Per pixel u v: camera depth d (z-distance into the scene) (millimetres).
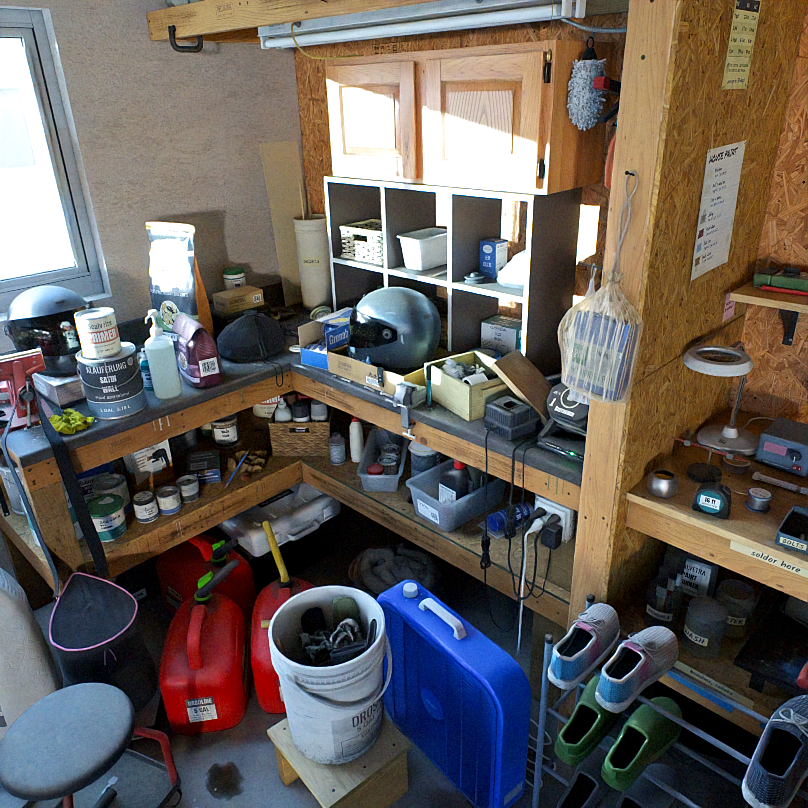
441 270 2342
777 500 1553
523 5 1688
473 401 1950
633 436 1539
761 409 1945
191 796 1923
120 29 2323
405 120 2106
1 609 1964
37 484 1933
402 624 1870
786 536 1386
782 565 1412
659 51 1204
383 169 2239
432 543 2237
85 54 2267
